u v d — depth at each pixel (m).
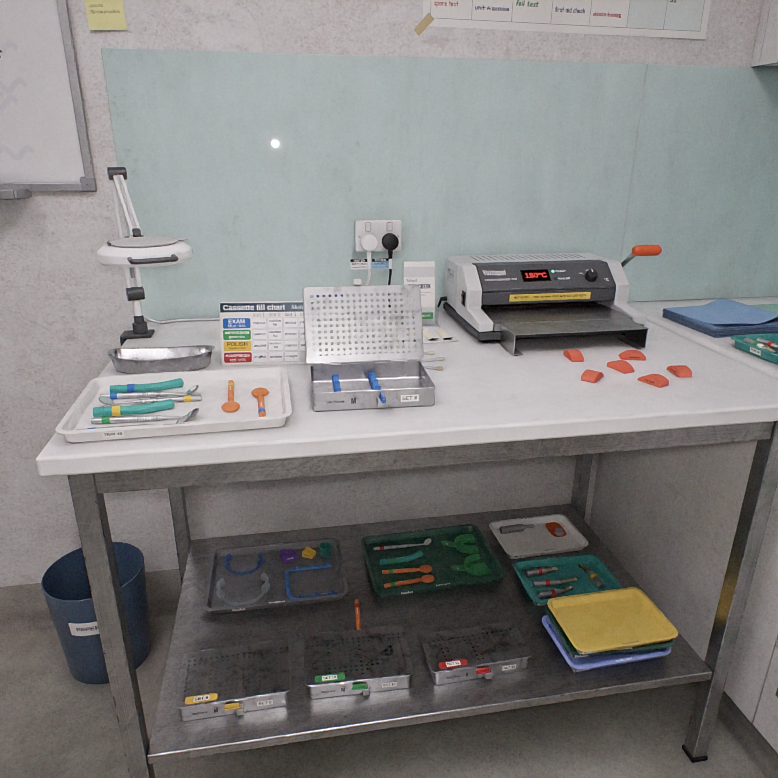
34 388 1.557
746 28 1.550
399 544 1.711
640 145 1.602
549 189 1.601
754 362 1.259
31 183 1.383
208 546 1.704
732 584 1.229
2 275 1.452
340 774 1.361
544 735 1.454
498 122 1.520
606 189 1.627
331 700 1.229
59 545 1.720
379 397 0.998
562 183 1.601
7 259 1.442
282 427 0.953
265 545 1.673
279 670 1.252
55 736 1.446
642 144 1.602
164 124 1.395
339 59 1.410
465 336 1.425
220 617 1.446
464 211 1.582
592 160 1.594
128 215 1.214
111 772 1.363
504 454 1.023
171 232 1.478
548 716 1.503
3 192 1.317
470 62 1.461
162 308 1.537
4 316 1.485
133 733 1.087
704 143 1.629
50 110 1.344
